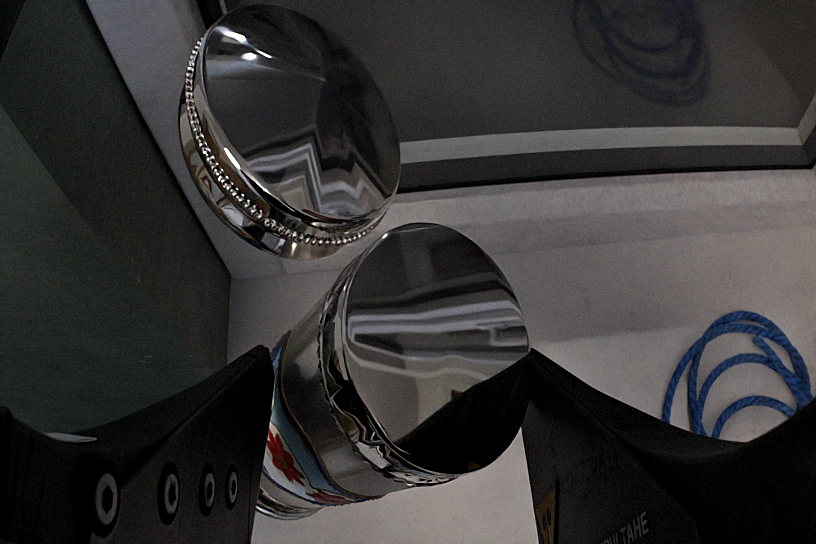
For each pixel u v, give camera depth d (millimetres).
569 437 108
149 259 345
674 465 67
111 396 494
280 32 139
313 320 140
